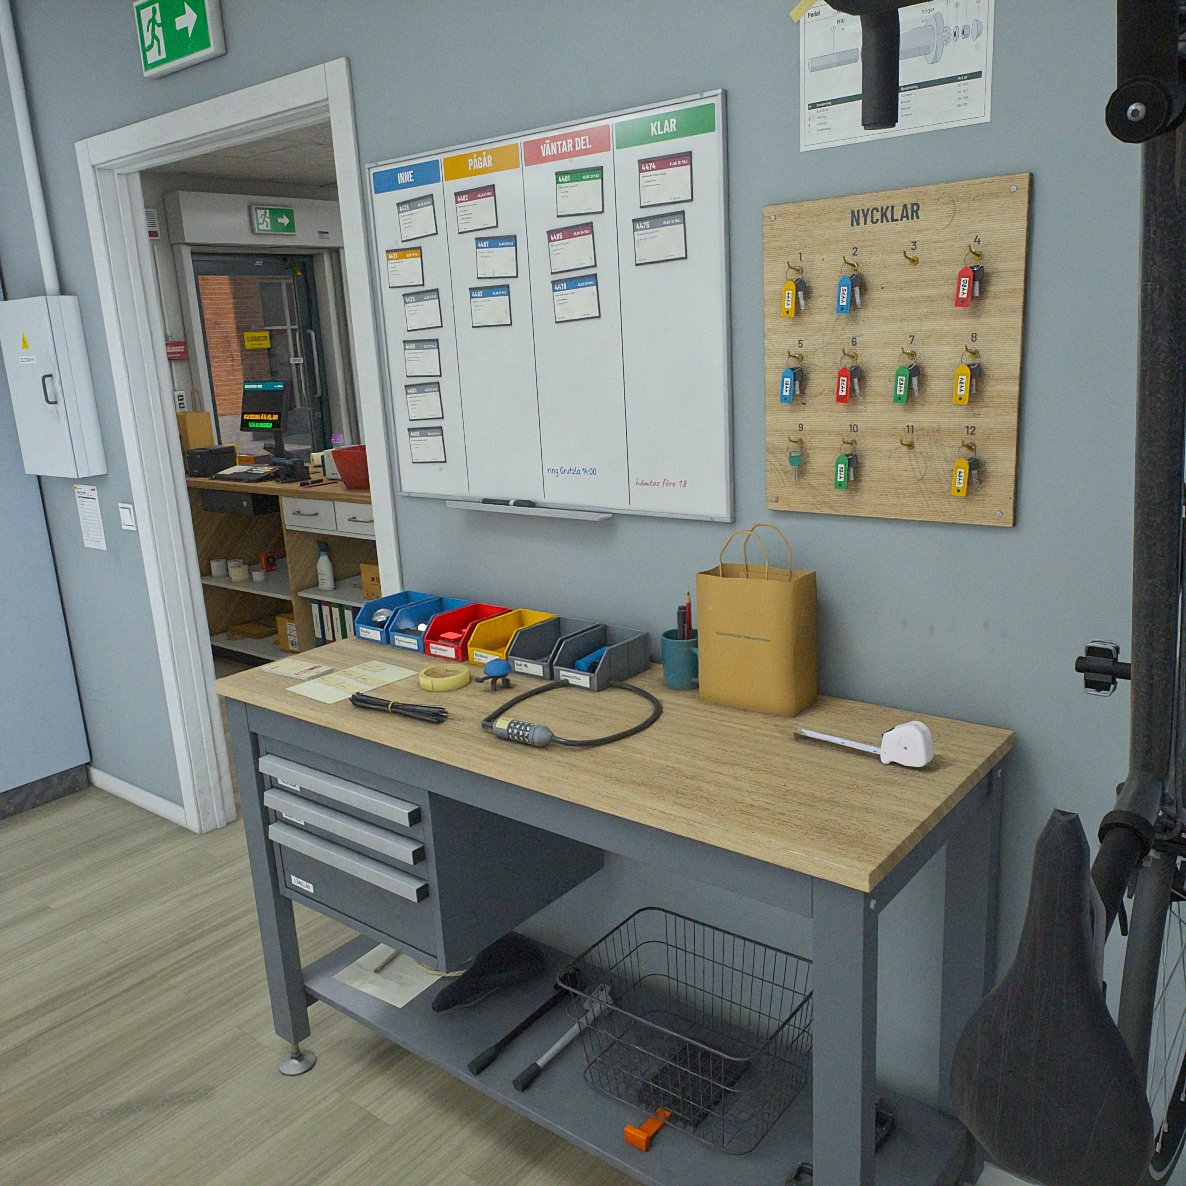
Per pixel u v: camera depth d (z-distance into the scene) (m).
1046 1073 0.710
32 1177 2.058
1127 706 1.553
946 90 1.512
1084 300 1.464
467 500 2.305
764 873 1.369
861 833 1.351
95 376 3.231
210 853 3.335
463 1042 2.072
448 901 1.869
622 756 1.633
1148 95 0.609
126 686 3.582
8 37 3.019
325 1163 2.052
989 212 1.501
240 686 2.071
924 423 1.631
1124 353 1.448
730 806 1.446
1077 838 0.671
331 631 4.775
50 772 3.763
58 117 3.023
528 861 2.029
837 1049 1.358
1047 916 0.685
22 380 3.309
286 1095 2.244
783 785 1.501
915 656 1.746
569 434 2.086
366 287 2.356
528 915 2.049
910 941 1.877
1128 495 1.486
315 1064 2.335
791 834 1.358
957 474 1.594
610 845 1.535
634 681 1.972
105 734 3.774
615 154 1.871
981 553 1.637
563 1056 2.016
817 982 1.353
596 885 2.353
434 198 2.167
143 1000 2.599
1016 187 1.472
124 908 3.034
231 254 7.087
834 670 1.848
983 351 1.551
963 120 1.508
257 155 6.078
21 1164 2.093
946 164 1.537
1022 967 0.707
